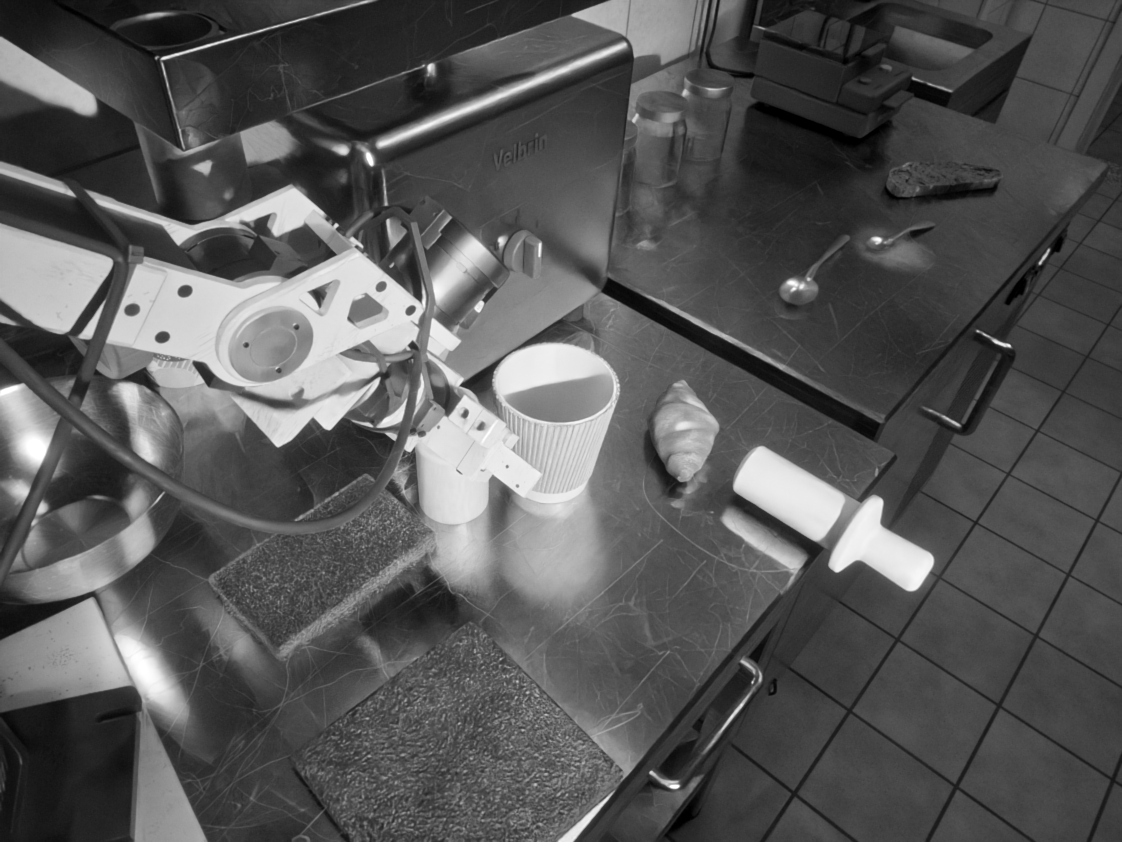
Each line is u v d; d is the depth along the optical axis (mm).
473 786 560
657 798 1218
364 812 545
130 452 275
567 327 934
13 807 511
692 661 649
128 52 441
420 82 657
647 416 840
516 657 643
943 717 1550
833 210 1149
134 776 540
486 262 475
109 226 350
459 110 638
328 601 647
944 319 984
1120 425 2149
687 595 692
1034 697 1590
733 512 757
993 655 1649
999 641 1673
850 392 883
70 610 630
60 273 329
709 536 737
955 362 1119
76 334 349
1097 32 2882
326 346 429
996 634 1684
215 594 663
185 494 282
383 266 481
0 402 690
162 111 448
